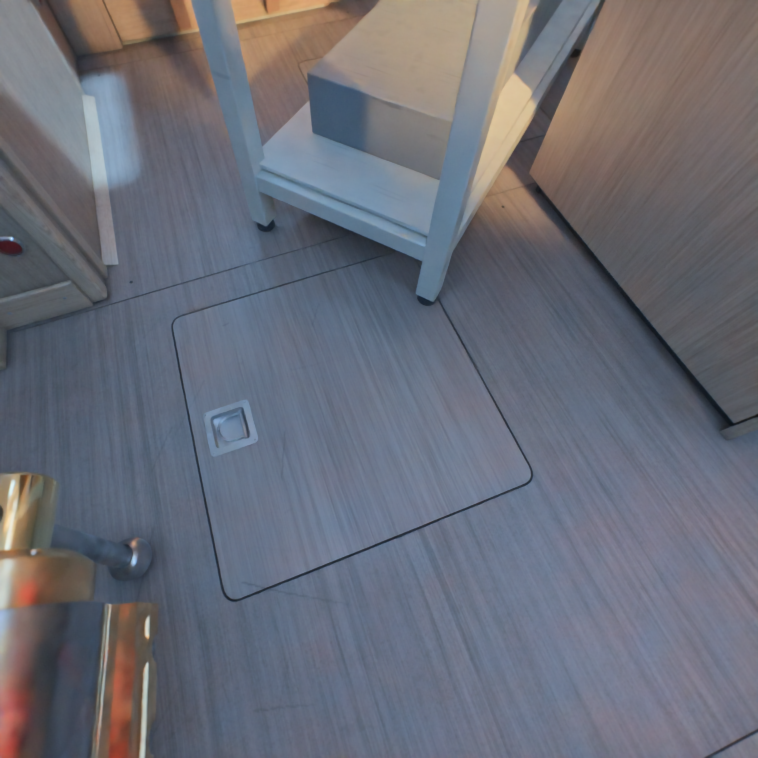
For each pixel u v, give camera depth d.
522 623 0.541
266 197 0.782
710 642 0.531
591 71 0.669
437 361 0.712
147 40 1.177
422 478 0.625
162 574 0.572
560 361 0.709
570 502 0.607
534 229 0.843
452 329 0.740
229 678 0.519
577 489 0.615
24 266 0.665
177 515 0.606
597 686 0.512
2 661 0.267
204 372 0.709
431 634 0.537
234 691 0.514
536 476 0.624
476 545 0.583
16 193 0.569
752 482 0.617
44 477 0.378
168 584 0.567
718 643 0.531
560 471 0.627
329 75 0.657
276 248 0.829
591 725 0.496
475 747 0.488
